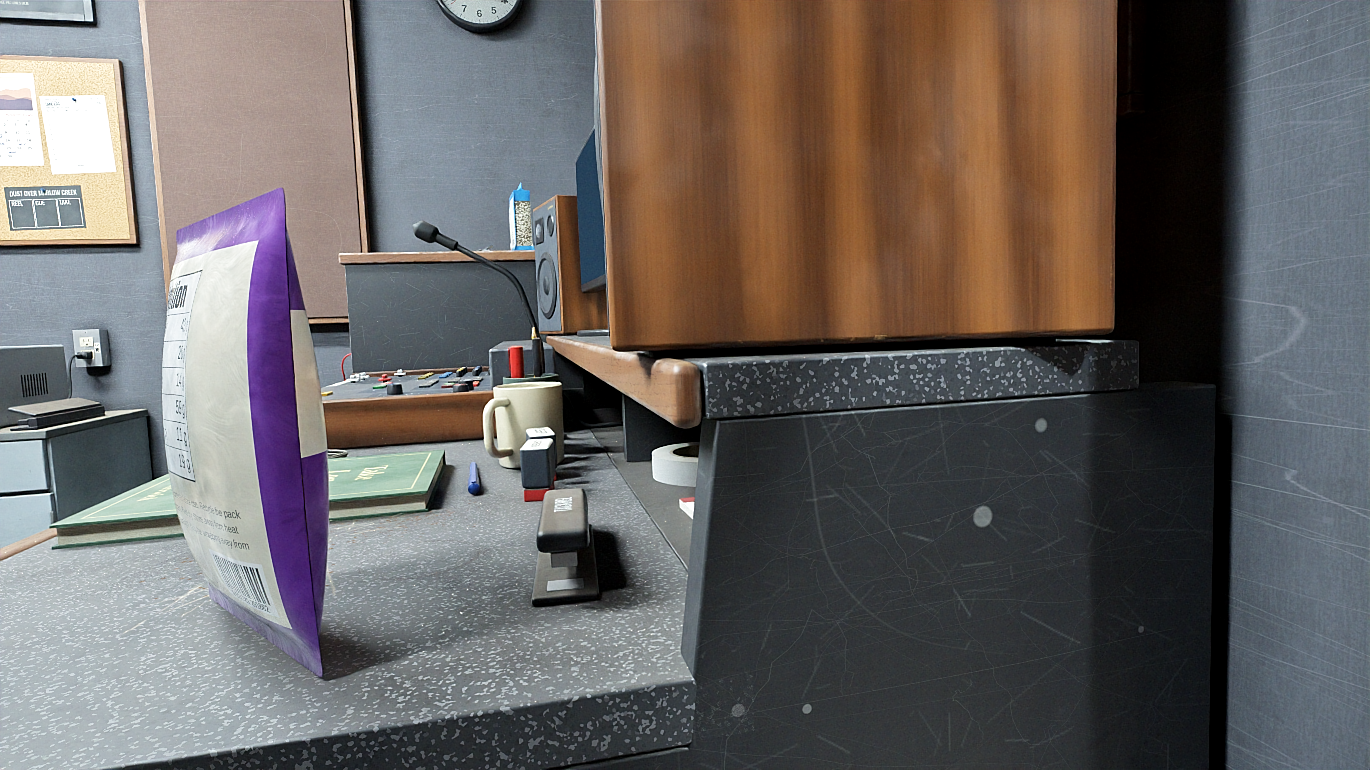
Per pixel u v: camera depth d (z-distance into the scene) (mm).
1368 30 309
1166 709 377
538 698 304
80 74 2089
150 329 2193
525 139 2404
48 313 2131
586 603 407
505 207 2404
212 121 2145
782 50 333
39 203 2087
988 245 336
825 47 332
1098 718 367
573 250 1632
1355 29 314
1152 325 423
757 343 345
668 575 447
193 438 336
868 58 332
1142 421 361
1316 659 344
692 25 334
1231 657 386
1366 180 313
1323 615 340
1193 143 392
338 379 2323
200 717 300
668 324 346
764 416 317
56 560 530
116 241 2139
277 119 2184
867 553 331
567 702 304
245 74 2156
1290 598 354
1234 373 376
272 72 2172
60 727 296
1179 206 402
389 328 1804
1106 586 363
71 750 279
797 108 335
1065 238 334
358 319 1787
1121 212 441
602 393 1375
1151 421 362
